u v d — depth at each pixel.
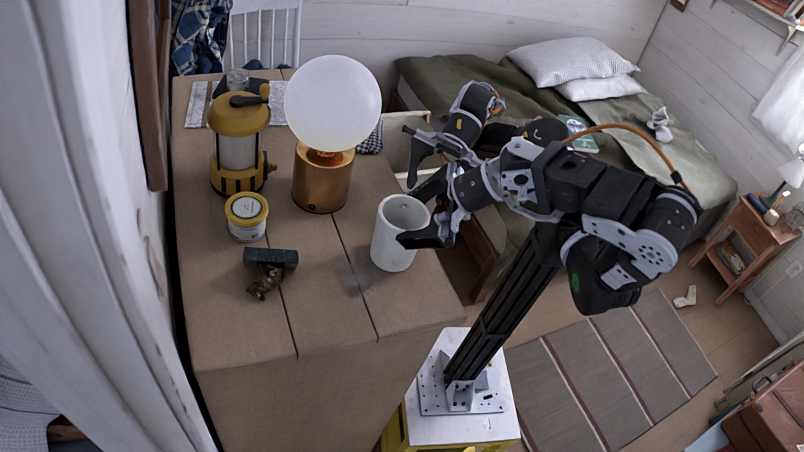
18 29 0.137
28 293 0.221
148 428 0.429
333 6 2.132
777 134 2.150
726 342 2.235
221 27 1.216
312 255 0.761
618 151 2.159
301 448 1.048
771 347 2.276
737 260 2.426
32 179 0.185
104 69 0.222
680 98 2.880
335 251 0.777
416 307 0.735
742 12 2.293
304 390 0.778
